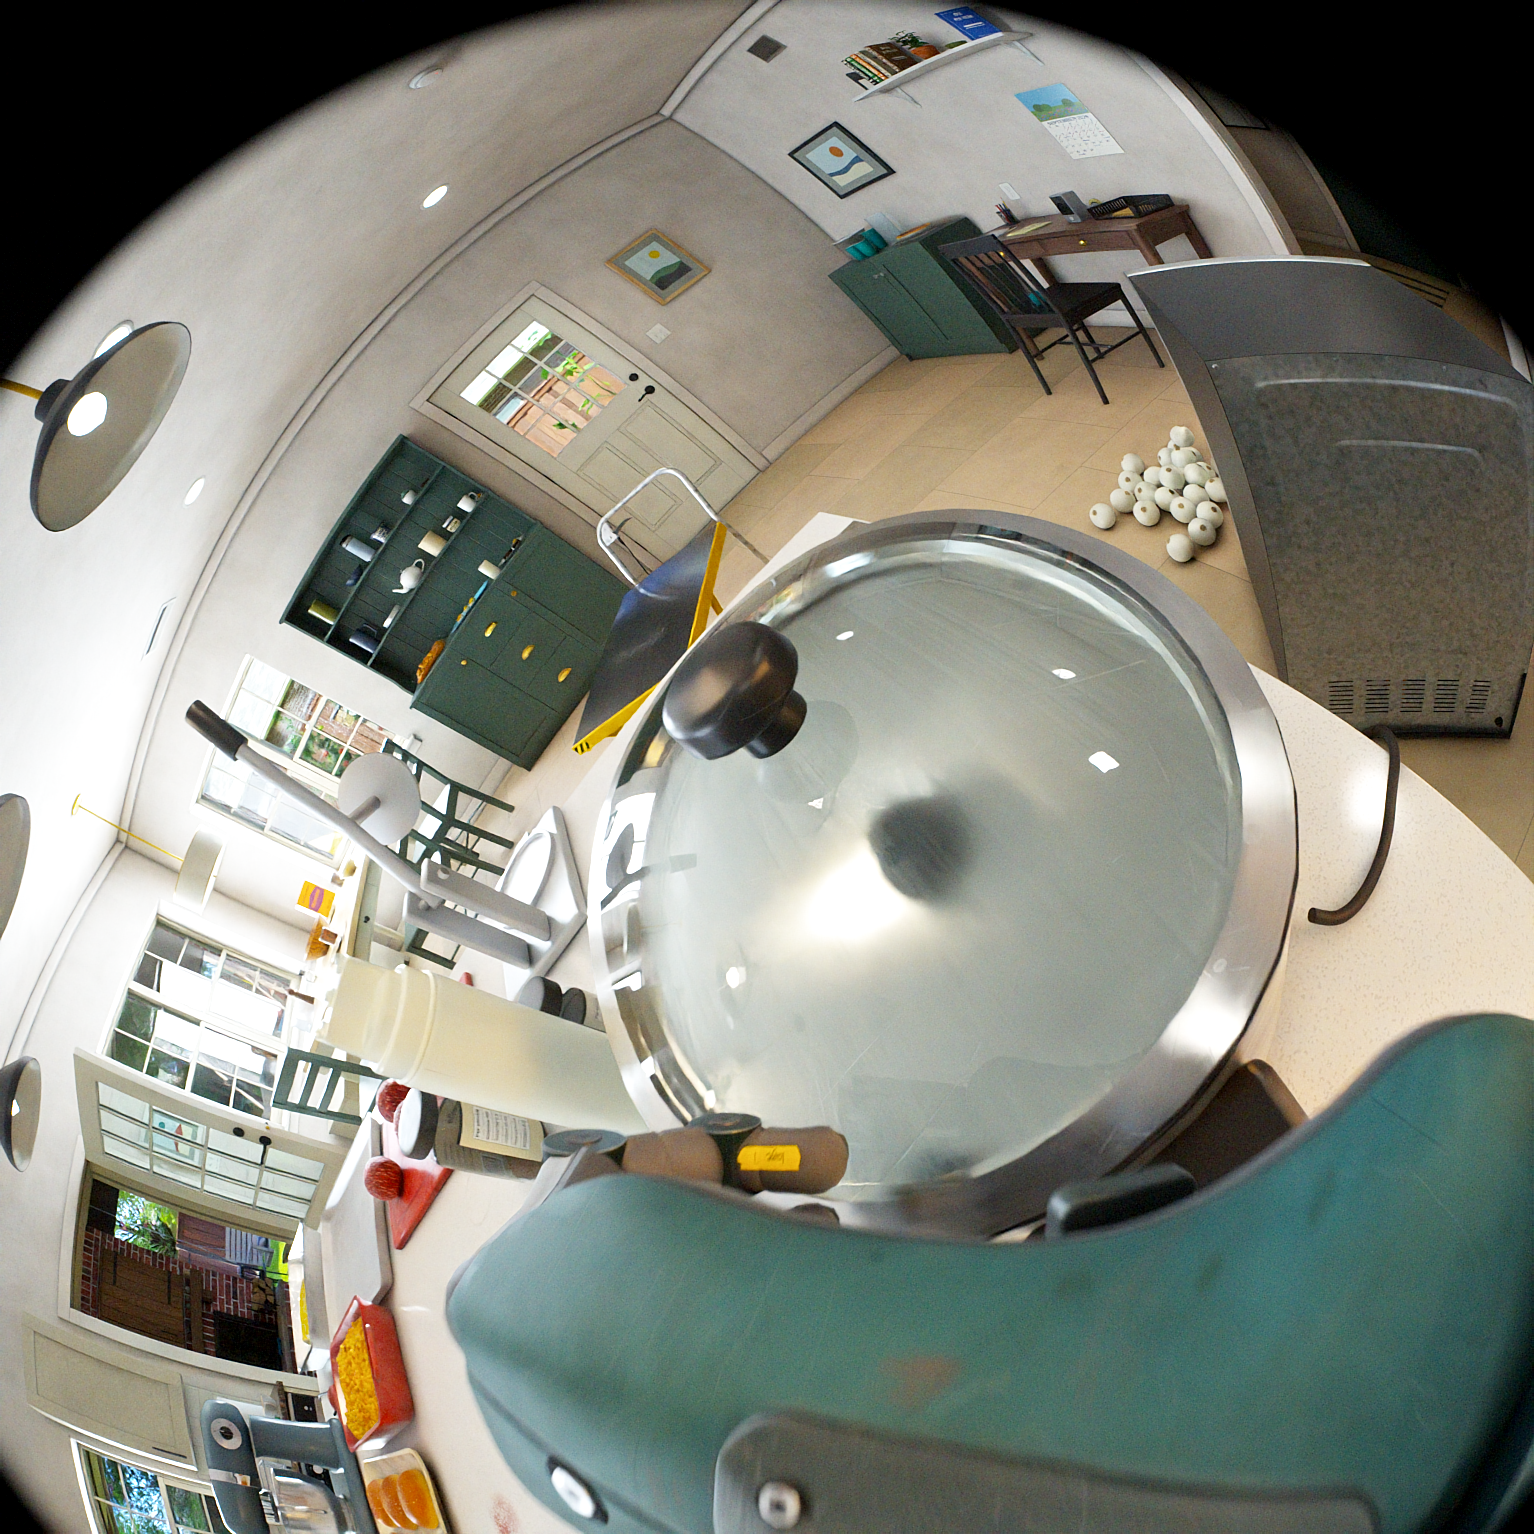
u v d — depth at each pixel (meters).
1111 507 1.490
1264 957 0.097
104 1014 2.115
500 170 0.996
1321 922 0.206
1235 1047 0.099
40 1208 1.090
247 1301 3.619
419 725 3.633
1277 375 0.342
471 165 0.796
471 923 0.634
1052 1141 0.113
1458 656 0.518
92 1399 0.642
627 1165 0.108
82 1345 0.784
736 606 0.285
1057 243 1.132
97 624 1.241
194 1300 3.023
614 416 2.849
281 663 2.894
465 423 2.510
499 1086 0.340
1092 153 0.619
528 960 0.666
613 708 1.554
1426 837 0.182
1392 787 0.195
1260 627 1.078
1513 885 0.137
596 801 0.739
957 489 2.021
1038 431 1.838
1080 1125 0.110
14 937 1.299
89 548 0.853
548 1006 0.436
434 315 1.894
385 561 2.835
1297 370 0.314
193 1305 2.977
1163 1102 0.102
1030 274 1.175
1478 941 0.151
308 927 4.087
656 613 1.647
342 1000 0.291
